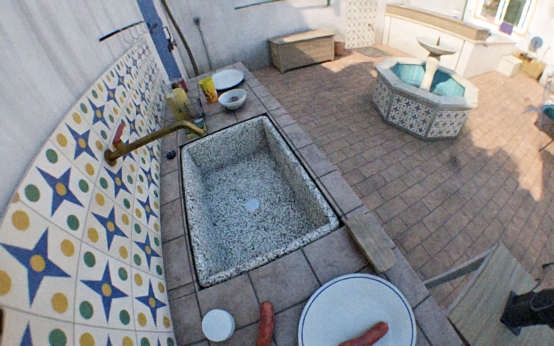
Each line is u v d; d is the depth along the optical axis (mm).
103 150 403
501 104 2283
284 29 3212
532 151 1597
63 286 175
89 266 242
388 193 1569
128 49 736
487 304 326
